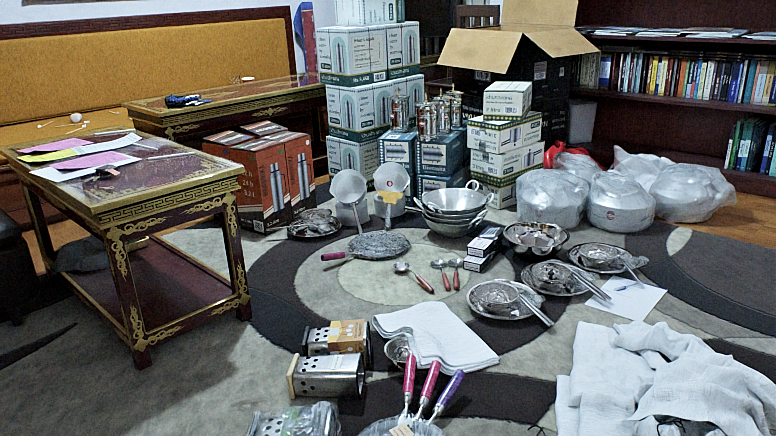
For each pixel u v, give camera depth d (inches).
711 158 137.27
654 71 135.61
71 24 142.33
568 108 143.52
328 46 127.47
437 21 175.11
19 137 125.31
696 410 56.32
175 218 72.73
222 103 122.16
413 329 72.74
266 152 109.07
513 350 75.22
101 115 144.59
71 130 129.79
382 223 116.97
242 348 78.05
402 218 119.04
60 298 93.05
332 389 66.60
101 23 147.07
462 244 106.13
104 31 149.88
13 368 75.86
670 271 93.42
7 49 133.69
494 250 99.82
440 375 71.03
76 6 145.45
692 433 56.92
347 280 94.90
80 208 69.97
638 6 141.73
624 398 61.78
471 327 80.60
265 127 123.59
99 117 142.30
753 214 114.57
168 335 75.94
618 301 85.24
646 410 58.94
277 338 79.95
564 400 65.23
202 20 165.77
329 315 85.01
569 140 153.61
